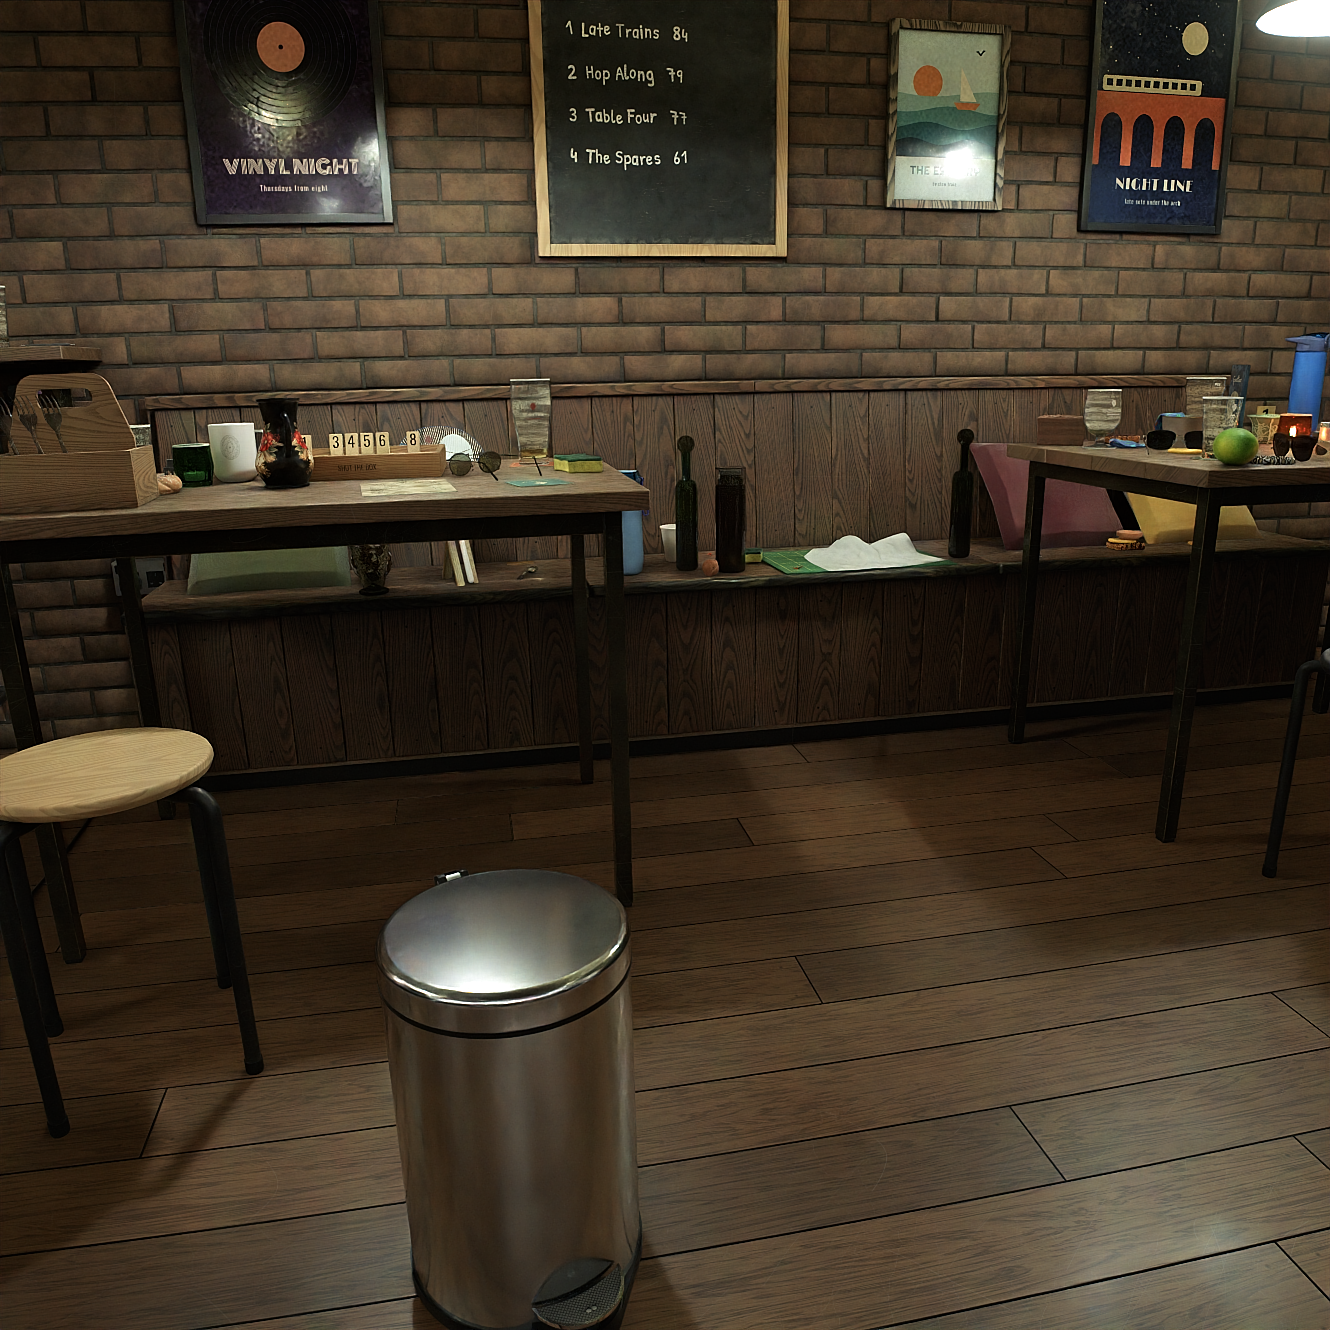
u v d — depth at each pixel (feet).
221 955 5.246
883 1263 3.583
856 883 6.287
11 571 8.451
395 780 8.023
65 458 4.911
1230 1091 4.385
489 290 8.589
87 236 7.889
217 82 7.738
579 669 7.613
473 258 8.480
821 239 8.978
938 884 6.250
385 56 7.939
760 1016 5.009
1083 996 5.096
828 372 9.319
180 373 8.305
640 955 5.556
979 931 5.720
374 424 8.520
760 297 9.017
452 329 8.609
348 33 7.817
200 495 5.485
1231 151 9.469
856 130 8.776
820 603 8.274
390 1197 3.919
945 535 9.645
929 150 8.908
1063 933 5.674
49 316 7.986
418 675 7.805
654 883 6.340
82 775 4.242
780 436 9.188
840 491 9.379
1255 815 7.084
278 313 8.309
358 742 7.859
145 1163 4.094
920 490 9.523
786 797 7.571
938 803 7.411
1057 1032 4.825
